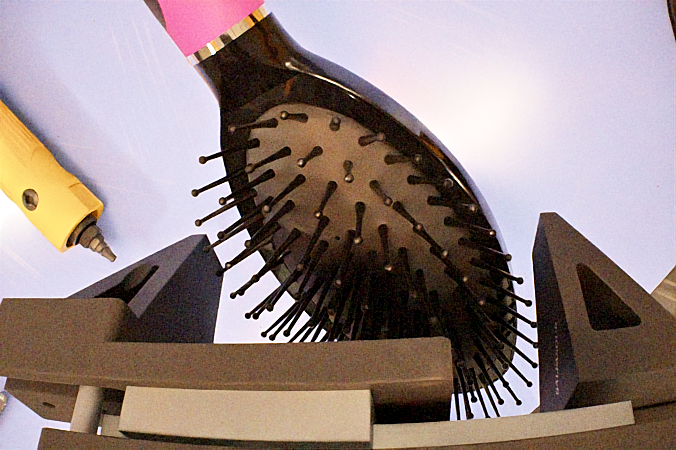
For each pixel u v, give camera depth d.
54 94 0.314
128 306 0.094
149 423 0.079
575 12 0.268
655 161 0.278
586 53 0.272
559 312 0.111
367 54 0.288
